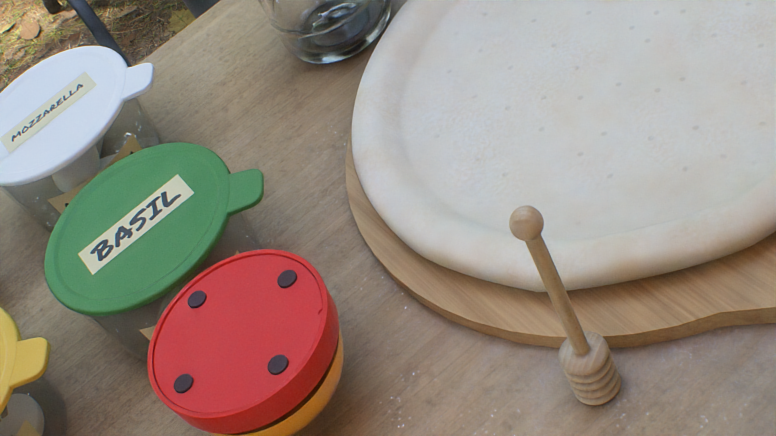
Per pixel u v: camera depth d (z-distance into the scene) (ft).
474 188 1.921
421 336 1.833
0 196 2.472
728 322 1.637
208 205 1.912
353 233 2.023
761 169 1.715
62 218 2.027
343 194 2.091
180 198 1.947
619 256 1.672
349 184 2.069
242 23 2.532
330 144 2.185
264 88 2.362
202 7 7.202
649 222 1.731
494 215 1.860
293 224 2.090
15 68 8.381
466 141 1.997
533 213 1.412
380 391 1.796
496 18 2.168
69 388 2.043
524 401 1.691
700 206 1.714
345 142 2.173
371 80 2.121
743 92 1.830
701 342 1.643
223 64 2.464
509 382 1.721
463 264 1.789
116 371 2.026
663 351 1.657
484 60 2.111
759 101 1.806
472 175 1.946
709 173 1.756
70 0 6.633
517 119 1.987
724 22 1.942
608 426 1.616
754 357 1.597
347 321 1.906
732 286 1.642
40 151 2.184
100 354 2.066
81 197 2.043
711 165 1.764
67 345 2.112
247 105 2.348
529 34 2.105
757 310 1.604
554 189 1.852
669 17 2.005
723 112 1.820
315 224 2.070
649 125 1.862
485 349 1.773
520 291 1.780
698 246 1.641
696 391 1.599
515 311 1.760
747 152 1.753
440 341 1.813
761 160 1.729
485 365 1.755
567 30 2.073
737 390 1.576
